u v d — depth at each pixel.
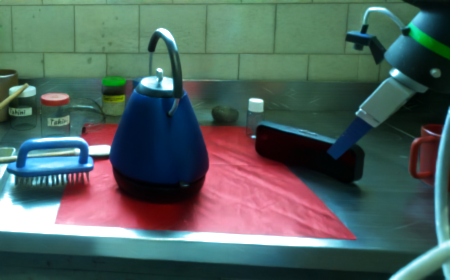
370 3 1.080
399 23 0.597
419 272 0.191
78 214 0.610
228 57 1.137
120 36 1.159
